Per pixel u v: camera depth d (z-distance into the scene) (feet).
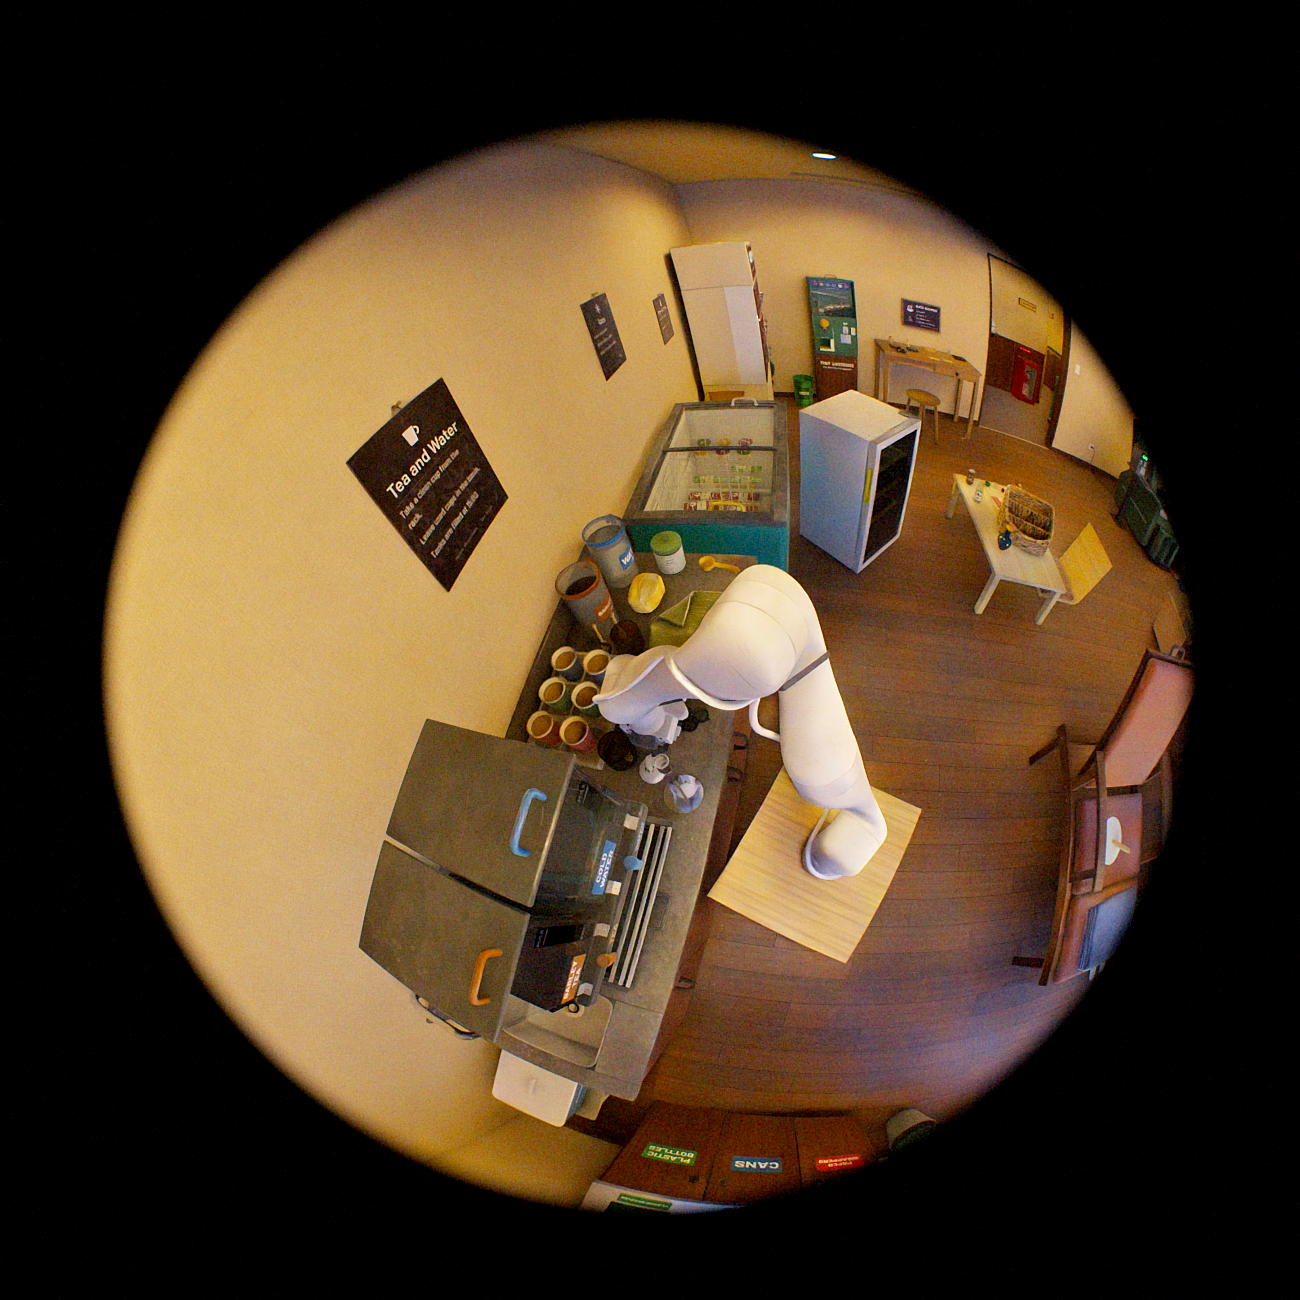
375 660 2.044
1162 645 3.430
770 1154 1.719
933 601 6.236
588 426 4.015
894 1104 2.232
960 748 4.907
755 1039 3.630
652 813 2.956
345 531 1.709
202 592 0.934
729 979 4.218
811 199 4.430
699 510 4.556
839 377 8.998
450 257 1.572
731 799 4.224
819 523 6.911
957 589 6.215
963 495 5.925
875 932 4.028
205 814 0.915
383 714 2.124
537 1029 2.410
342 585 1.757
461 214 1.367
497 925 1.269
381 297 1.293
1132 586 4.634
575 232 2.702
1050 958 2.067
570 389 3.539
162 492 0.565
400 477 1.971
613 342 4.127
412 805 1.613
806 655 1.276
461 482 2.475
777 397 11.067
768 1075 3.238
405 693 2.292
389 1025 1.717
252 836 1.177
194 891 0.706
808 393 9.976
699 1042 3.770
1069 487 6.676
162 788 0.678
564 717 3.361
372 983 1.719
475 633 2.895
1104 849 1.966
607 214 3.094
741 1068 3.401
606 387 4.233
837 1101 2.640
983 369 6.925
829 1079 2.937
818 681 1.307
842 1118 2.267
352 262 0.929
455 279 1.734
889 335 7.674
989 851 3.991
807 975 3.984
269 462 1.131
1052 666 4.882
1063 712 4.435
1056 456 7.432
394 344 1.574
